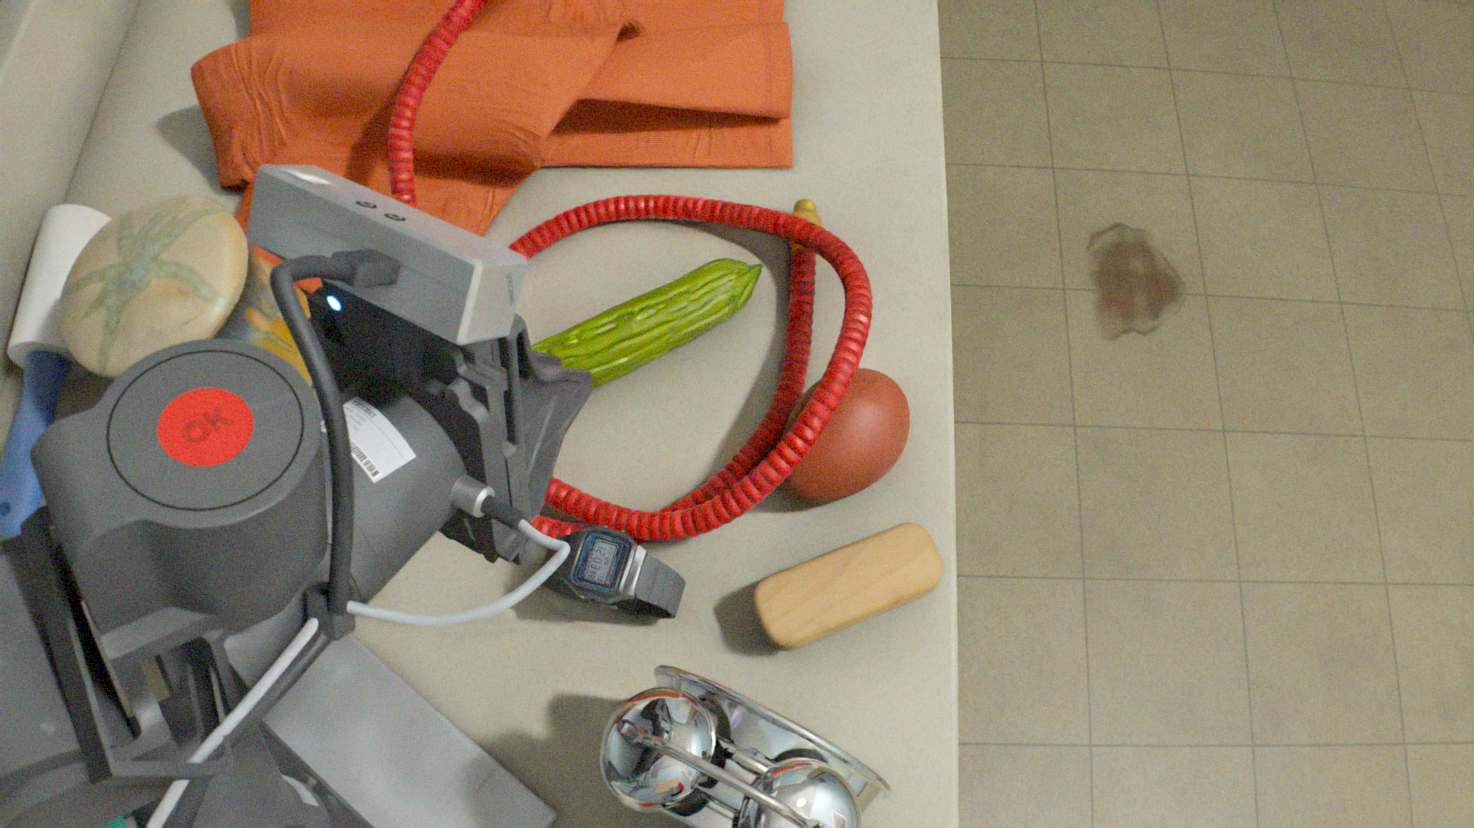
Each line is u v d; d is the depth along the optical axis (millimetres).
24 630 275
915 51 687
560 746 547
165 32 734
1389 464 1532
